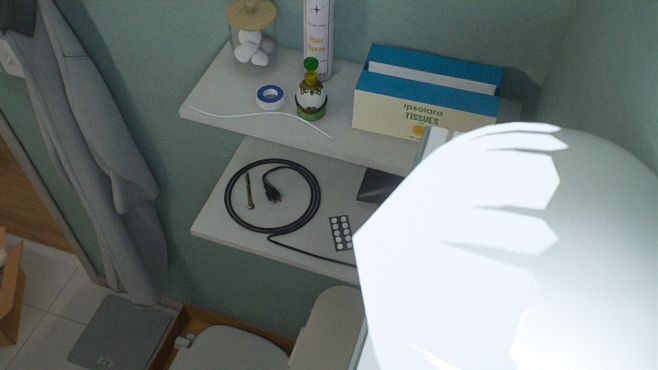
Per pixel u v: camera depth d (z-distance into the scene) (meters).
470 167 0.113
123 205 1.500
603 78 0.553
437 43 0.976
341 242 1.147
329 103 0.993
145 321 2.259
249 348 2.114
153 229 1.738
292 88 1.014
